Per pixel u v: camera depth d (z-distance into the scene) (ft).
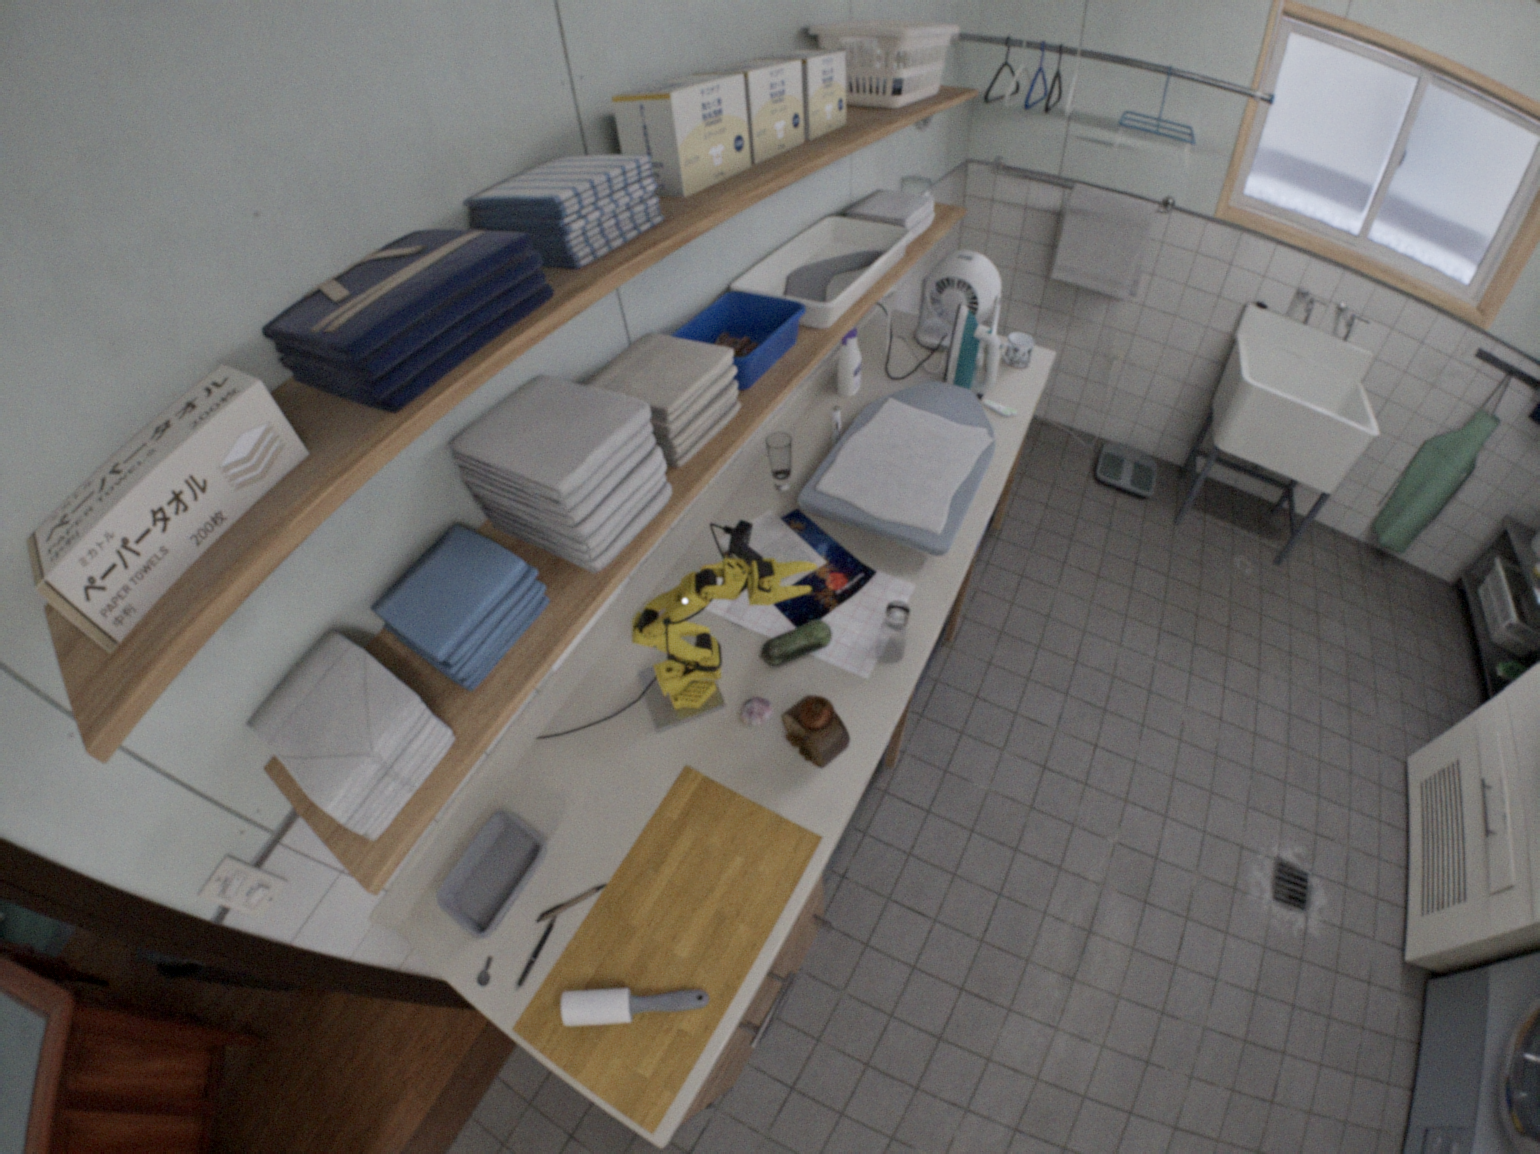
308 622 2.021
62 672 0.922
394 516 2.261
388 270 1.489
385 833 1.809
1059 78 5.283
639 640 3.216
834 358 5.656
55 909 1.137
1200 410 8.184
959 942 5.155
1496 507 6.065
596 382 2.746
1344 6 3.596
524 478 2.151
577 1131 4.159
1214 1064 4.128
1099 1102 4.108
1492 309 4.640
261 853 1.991
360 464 1.288
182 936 1.643
